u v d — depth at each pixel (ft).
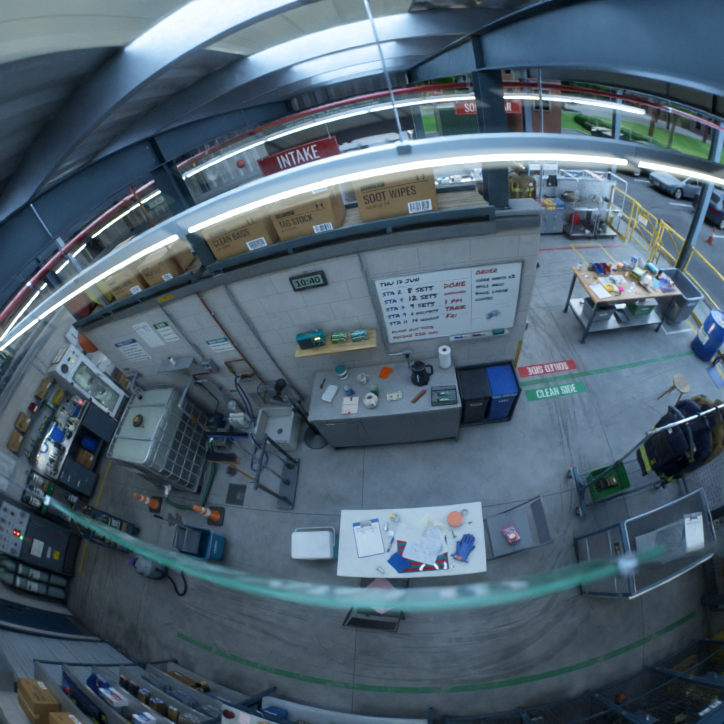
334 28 3.395
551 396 10.889
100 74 1.428
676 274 10.390
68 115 1.650
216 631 7.421
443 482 10.013
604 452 8.641
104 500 12.374
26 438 10.151
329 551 8.254
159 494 12.128
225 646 6.975
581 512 7.274
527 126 13.949
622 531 4.418
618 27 0.798
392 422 9.762
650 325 11.241
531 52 2.214
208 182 18.540
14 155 1.617
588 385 10.606
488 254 6.936
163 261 6.961
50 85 1.066
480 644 5.878
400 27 3.334
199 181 17.989
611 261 15.025
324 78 9.198
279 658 6.614
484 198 6.298
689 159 1.575
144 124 4.514
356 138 16.089
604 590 4.447
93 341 10.248
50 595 7.053
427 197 5.742
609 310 10.882
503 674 4.898
